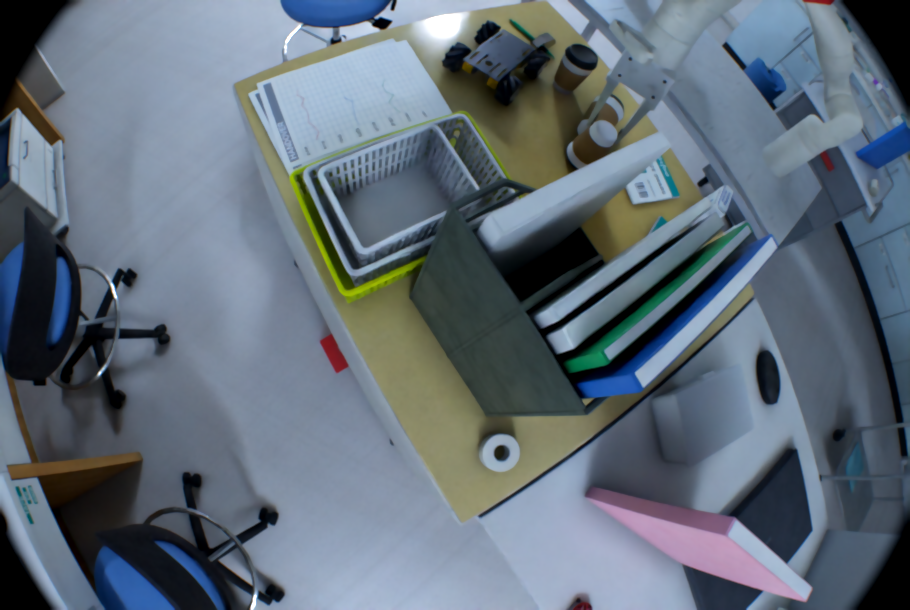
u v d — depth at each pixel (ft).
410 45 2.460
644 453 2.203
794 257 6.894
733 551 1.178
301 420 4.641
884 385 7.151
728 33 8.480
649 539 1.985
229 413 4.480
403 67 2.391
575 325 1.084
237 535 3.902
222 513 4.202
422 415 2.010
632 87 1.872
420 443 1.981
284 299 4.881
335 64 2.310
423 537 4.616
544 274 2.267
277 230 5.028
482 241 1.197
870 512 6.309
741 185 2.769
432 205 2.200
